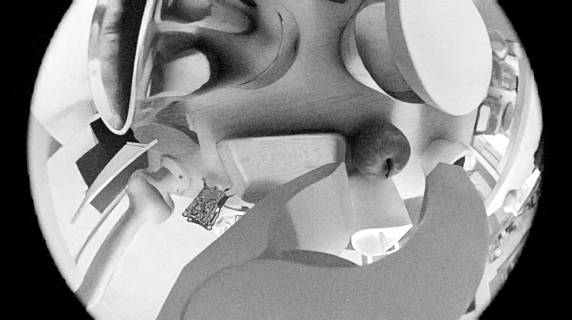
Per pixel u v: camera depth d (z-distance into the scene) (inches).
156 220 7.96
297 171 8.48
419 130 5.76
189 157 10.20
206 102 7.39
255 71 3.75
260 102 6.88
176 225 28.34
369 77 2.91
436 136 5.57
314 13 4.28
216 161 9.68
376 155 4.70
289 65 5.21
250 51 2.54
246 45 2.25
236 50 2.08
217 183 11.06
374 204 5.25
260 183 9.66
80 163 4.03
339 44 4.21
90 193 2.52
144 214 7.00
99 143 6.64
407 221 4.07
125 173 8.93
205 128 8.36
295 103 6.60
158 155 11.41
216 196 9.63
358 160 5.41
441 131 5.33
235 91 6.78
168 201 9.38
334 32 4.59
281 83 6.22
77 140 7.15
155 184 8.76
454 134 5.06
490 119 7.63
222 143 7.69
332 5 3.91
